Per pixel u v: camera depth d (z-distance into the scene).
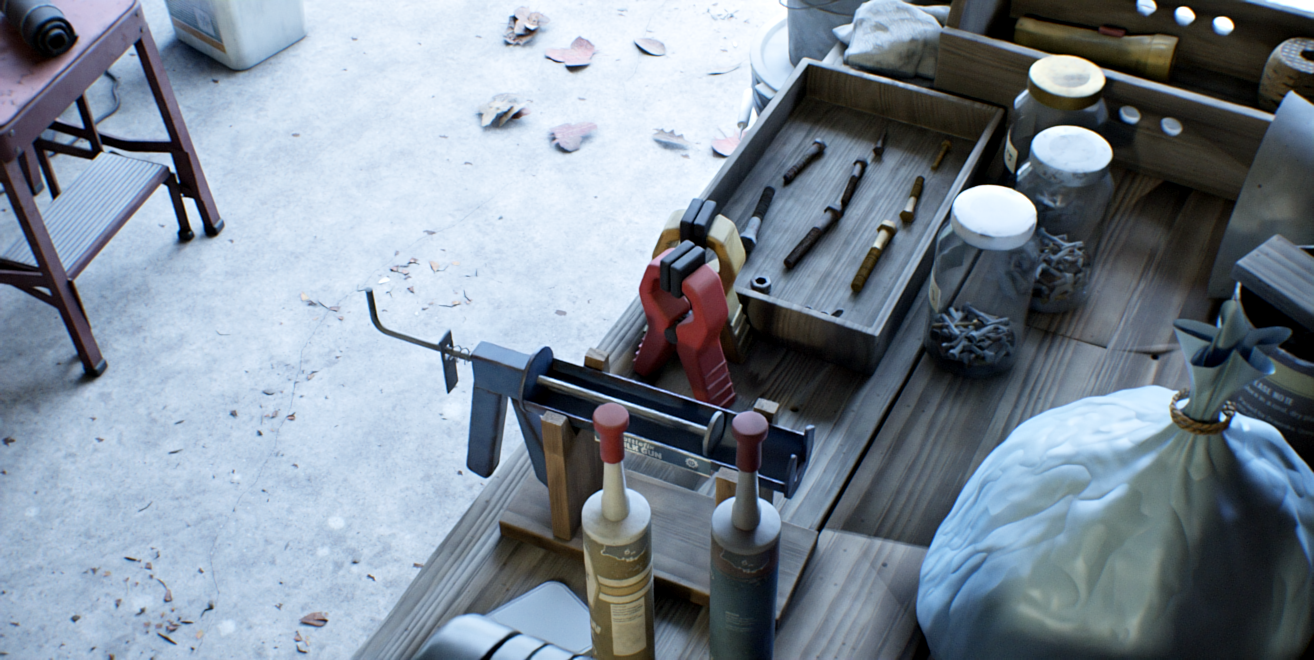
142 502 2.328
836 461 1.399
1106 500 1.102
